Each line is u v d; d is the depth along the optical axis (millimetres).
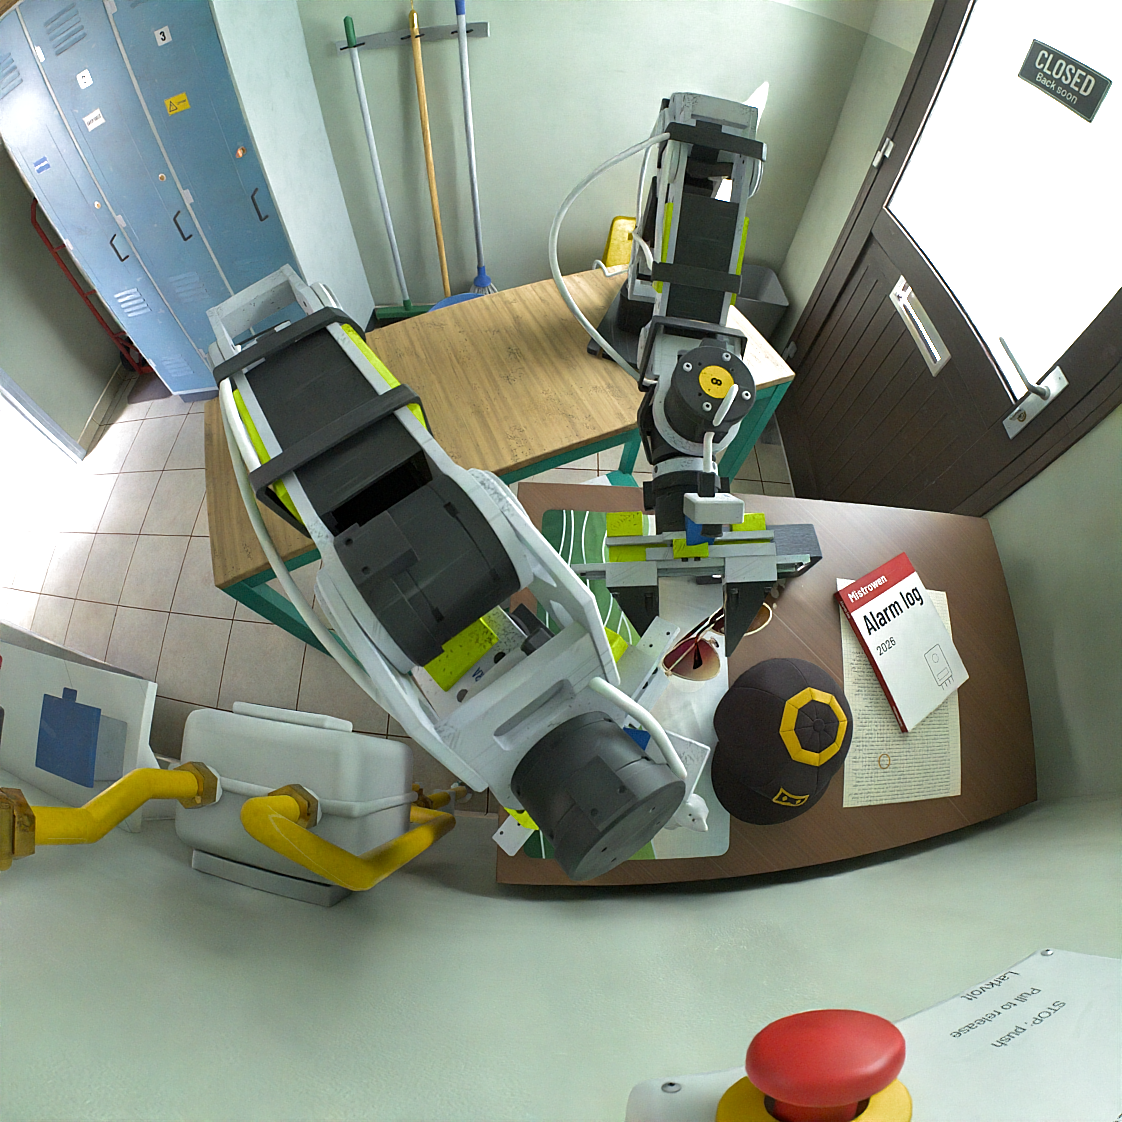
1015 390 650
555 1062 157
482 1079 139
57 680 448
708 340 330
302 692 1346
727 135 293
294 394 213
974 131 544
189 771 348
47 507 1596
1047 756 530
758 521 403
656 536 401
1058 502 561
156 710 1287
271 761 388
